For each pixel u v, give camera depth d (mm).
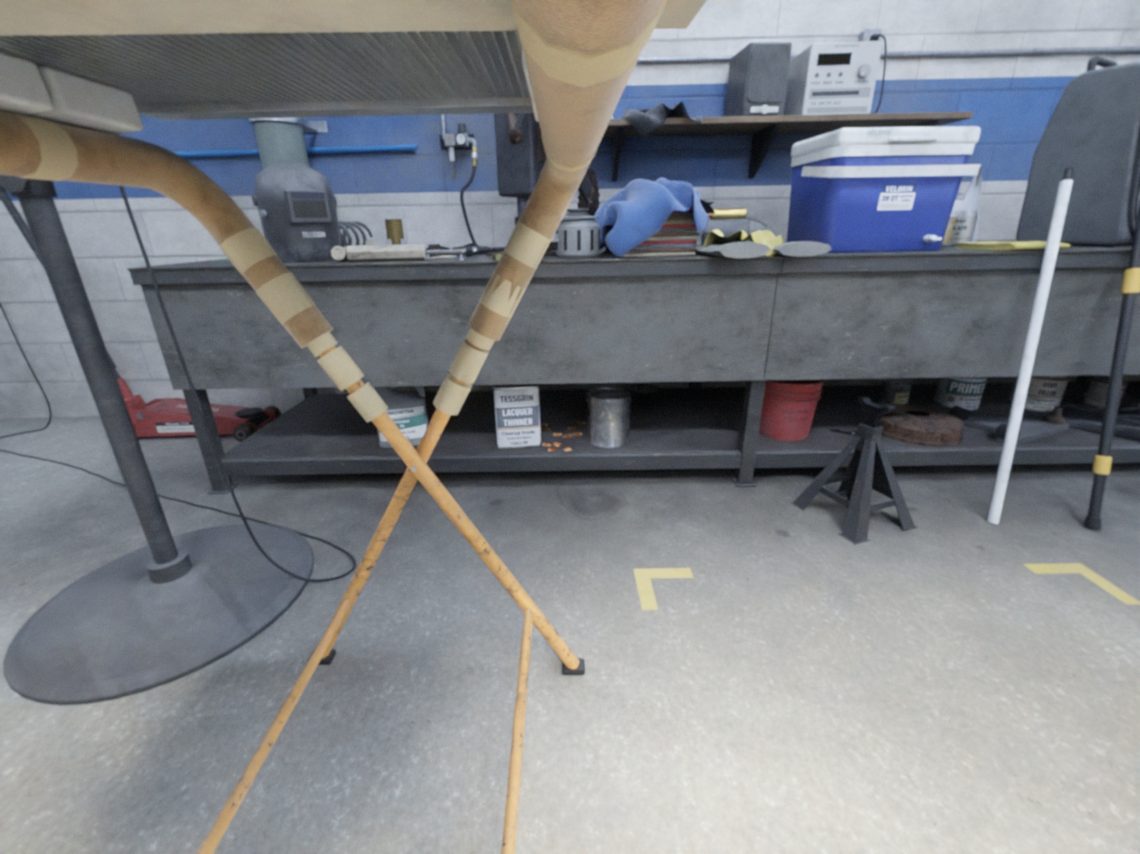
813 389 1810
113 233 2318
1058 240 1449
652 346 1617
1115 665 1076
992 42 2040
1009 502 1699
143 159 628
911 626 1190
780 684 1047
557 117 298
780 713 985
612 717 984
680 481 1879
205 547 1454
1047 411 2127
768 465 1816
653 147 2182
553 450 1849
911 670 1074
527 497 1788
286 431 2075
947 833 788
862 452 1533
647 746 928
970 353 1622
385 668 1103
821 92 1898
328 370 826
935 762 891
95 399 1113
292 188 1521
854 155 1468
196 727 980
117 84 580
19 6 271
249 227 760
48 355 2530
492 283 809
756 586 1330
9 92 471
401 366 1645
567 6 144
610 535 1560
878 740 931
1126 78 1490
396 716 994
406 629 1209
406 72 556
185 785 877
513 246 783
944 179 1511
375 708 1011
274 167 1542
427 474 908
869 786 855
